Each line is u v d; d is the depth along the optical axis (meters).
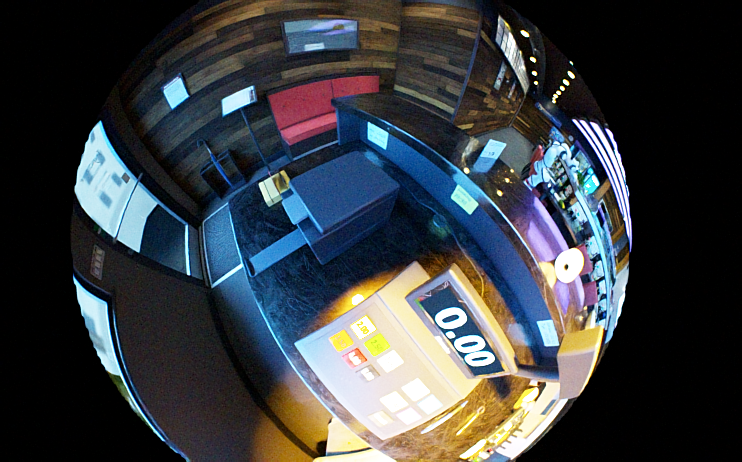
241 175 1.615
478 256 0.364
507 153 2.398
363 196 0.268
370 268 0.361
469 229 0.391
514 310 0.278
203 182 1.409
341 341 0.247
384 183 0.283
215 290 1.145
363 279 0.350
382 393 0.197
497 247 0.319
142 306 0.305
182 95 0.502
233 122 1.165
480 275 0.335
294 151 1.608
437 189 0.430
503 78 1.021
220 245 1.358
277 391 0.776
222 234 1.418
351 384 0.214
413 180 0.488
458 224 0.412
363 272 0.357
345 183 0.283
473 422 0.129
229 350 0.857
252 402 0.605
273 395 0.751
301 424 0.624
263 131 1.504
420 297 0.227
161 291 0.527
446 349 0.204
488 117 2.030
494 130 2.932
